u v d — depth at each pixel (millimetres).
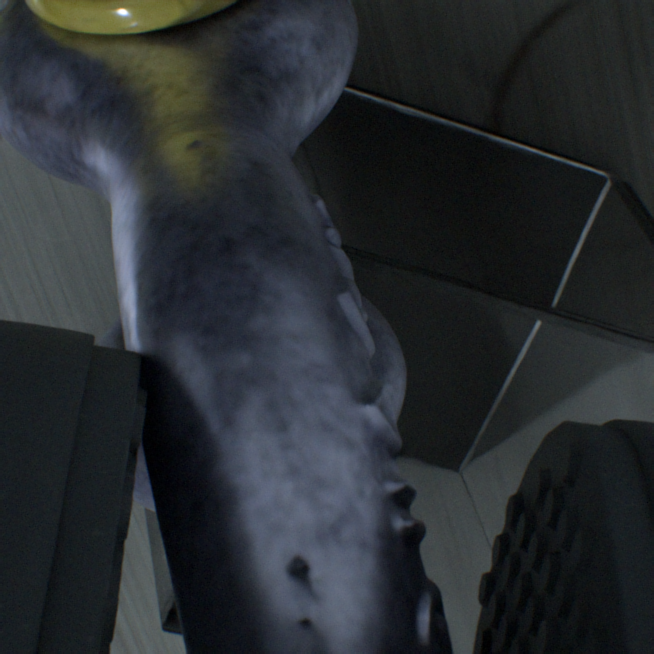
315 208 133
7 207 342
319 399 117
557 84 347
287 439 115
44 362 113
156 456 120
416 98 344
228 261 122
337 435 116
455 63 342
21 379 111
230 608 114
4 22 172
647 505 114
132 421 111
